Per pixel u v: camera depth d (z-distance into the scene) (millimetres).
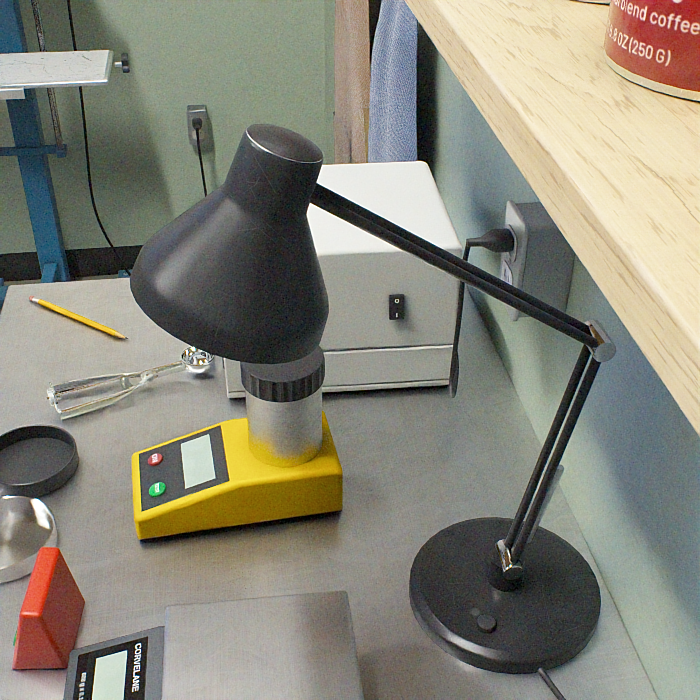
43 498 972
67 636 813
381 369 1095
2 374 1144
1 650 820
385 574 891
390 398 1108
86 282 1317
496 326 1187
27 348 1188
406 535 931
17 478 991
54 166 2870
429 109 1469
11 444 1035
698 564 698
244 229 593
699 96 328
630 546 821
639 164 288
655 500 763
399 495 977
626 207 265
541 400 1032
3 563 897
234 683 722
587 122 315
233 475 911
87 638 831
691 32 319
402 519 949
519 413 1086
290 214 598
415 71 1357
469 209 1274
